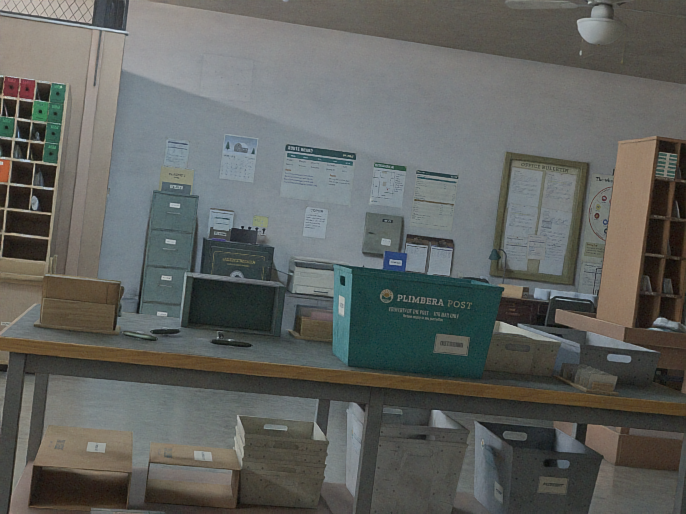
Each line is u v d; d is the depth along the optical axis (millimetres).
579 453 3740
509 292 9511
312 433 3982
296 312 3952
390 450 3625
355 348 3217
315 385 3166
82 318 3277
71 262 7460
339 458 5661
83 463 3387
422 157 10309
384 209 10270
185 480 3862
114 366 3062
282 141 10068
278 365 3093
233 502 3632
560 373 3540
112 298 3294
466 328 3265
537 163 10497
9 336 2976
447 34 9642
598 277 10678
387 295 3210
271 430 3971
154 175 9879
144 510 3423
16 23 7330
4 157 6977
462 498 4101
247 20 9955
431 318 3243
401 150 10270
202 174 9954
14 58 7339
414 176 10305
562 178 10546
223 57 9934
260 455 3641
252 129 10014
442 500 3684
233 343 3329
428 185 10331
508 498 3733
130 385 7116
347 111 10160
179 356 3043
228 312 3860
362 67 10164
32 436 3875
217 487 3804
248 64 9977
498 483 3851
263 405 6975
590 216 10632
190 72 9888
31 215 7134
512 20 8710
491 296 3264
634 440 6410
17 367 3006
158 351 3044
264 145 10040
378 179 10243
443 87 10310
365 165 10217
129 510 3298
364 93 10180
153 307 9265
